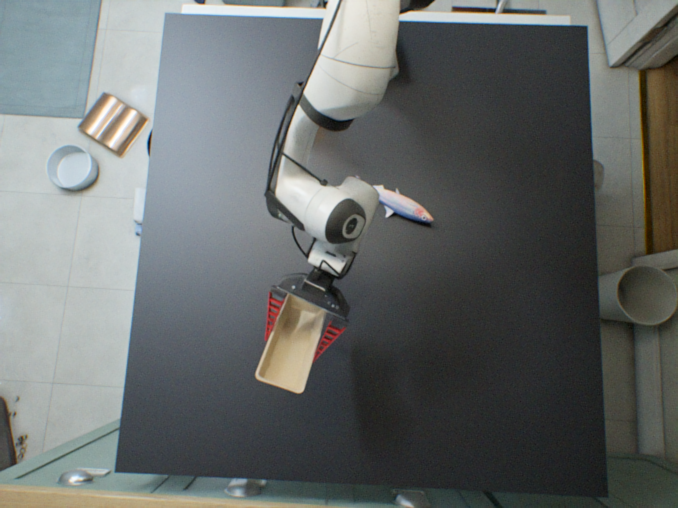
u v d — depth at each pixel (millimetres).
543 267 1158
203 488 1202
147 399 1121
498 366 1122
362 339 1136
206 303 1155
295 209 742
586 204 1181
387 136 1216
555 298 1146
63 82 2195
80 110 2172
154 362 1134
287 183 752
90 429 1957
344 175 1201
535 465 1087
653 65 2150
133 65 2212
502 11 2085
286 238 1178
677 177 2093
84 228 2092
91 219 2098
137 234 2072
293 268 1165
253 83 1244
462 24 1263
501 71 1240
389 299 1150
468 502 1199
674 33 1918
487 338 1133
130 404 1119
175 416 1114
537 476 1083
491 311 1143
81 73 2201
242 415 1112
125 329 2020
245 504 1065
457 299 1148
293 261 1168
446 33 1259
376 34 564
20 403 1977
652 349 1867
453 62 1246
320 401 1115
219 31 1269
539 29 1257
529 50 1248
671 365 1777
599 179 1773
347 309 856
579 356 1124
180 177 1206
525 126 1216
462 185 1193
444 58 1248
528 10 2084
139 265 1172
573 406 1106
